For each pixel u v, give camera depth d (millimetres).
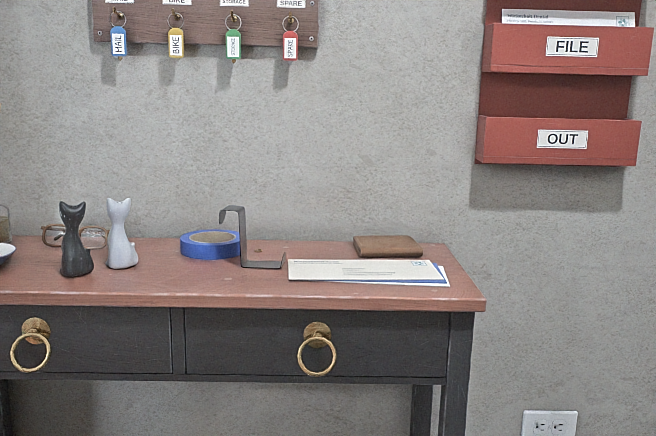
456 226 1255
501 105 1200
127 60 1172
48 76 1175
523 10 1160
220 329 950
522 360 1323
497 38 1116
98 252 1115
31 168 1213
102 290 927
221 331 951
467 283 999
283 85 1187
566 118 1208
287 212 1242
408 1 1158
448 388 979
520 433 1361
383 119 1205
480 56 1183
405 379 977
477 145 1205
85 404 1326
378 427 1351
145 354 957
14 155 1207
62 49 1165
